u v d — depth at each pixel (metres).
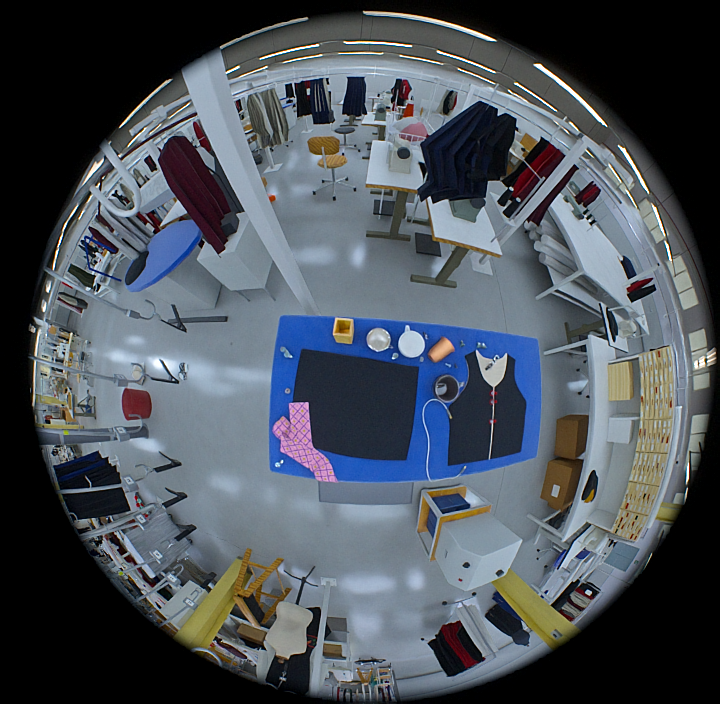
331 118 1.568
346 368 0.757
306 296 0.826
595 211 3.474
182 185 0.378
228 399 1.534
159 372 1.482
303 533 1.346
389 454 0.709
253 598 0.605
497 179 0.356
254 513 1.338
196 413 1.468
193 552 1.006
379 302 1.793
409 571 1.300
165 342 1.553
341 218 1.964
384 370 0.765
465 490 1.428
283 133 1.324
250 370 1.600
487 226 1.147
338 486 1.471
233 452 1.446
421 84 2.276
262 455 1.473
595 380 1.043
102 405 1.147
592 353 1.097
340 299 1.773
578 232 1.277
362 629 0.932
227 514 1.287
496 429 0.759
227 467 1.407
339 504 1.444
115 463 0.995
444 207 1.140
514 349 0.840
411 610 1.102
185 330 0.417
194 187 0.465
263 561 1.193
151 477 1.178
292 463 0.686
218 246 0.835
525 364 0.832
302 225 1.918
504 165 0.306
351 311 1.759
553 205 1.303
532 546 1.347
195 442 1.408
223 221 0.809
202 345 1.596
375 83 2.455
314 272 1.808
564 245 1.536
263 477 1.432
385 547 1.369
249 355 1.623
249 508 1.343
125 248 0.564
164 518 0.941
